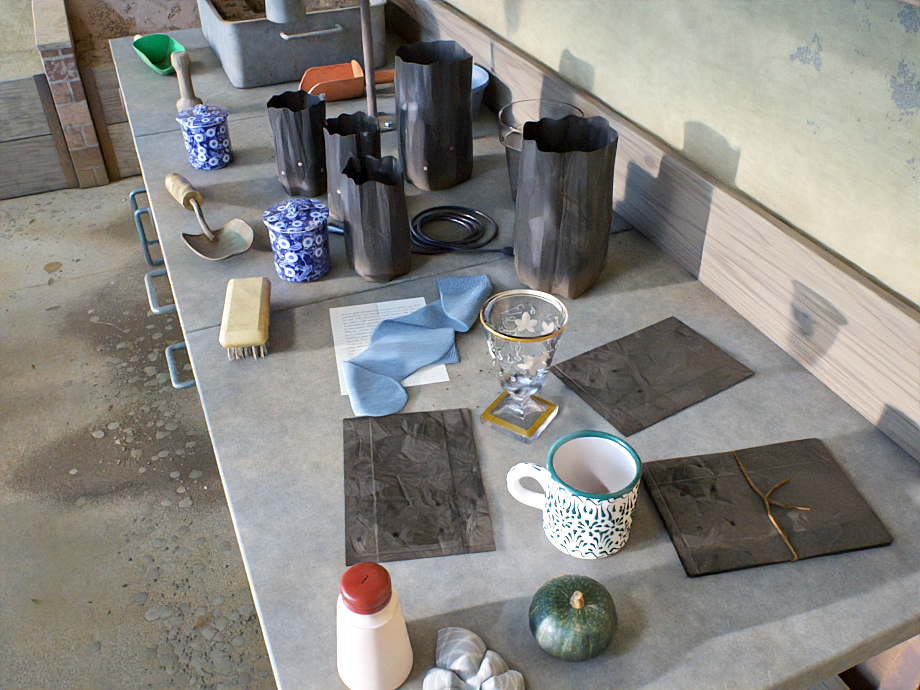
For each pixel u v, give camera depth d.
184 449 2.004
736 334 1.021
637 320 1.047
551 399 0.926
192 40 2.012
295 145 1.268
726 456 0.842
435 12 1.757
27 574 1.708
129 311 2.480
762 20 0.929
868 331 0.860
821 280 0.905
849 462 0.842
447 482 0.823
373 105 1.535
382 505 0.801
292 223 1.073
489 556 0.752
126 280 2.622
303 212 1.094
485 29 1.583
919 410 0.822
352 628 0.603
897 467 0.836
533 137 1.056
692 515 0.777
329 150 1.186
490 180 1.370
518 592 0.721
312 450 0.865
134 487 1.905
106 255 2.748
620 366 0.968
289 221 1.076
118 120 3.085
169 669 1.531
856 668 1.052
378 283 1.121
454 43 1.294
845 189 0.879
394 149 1.474
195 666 1.536
